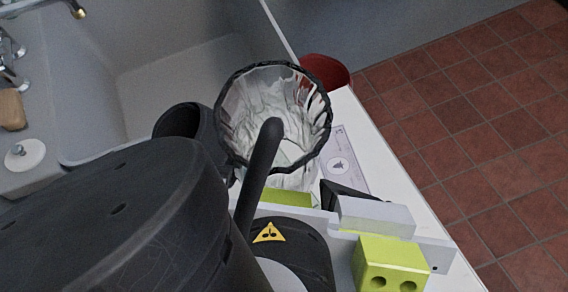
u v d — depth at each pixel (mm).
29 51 884
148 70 1276
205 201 71
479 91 1722
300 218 192
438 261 228
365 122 694
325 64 1613
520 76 1738
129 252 58
